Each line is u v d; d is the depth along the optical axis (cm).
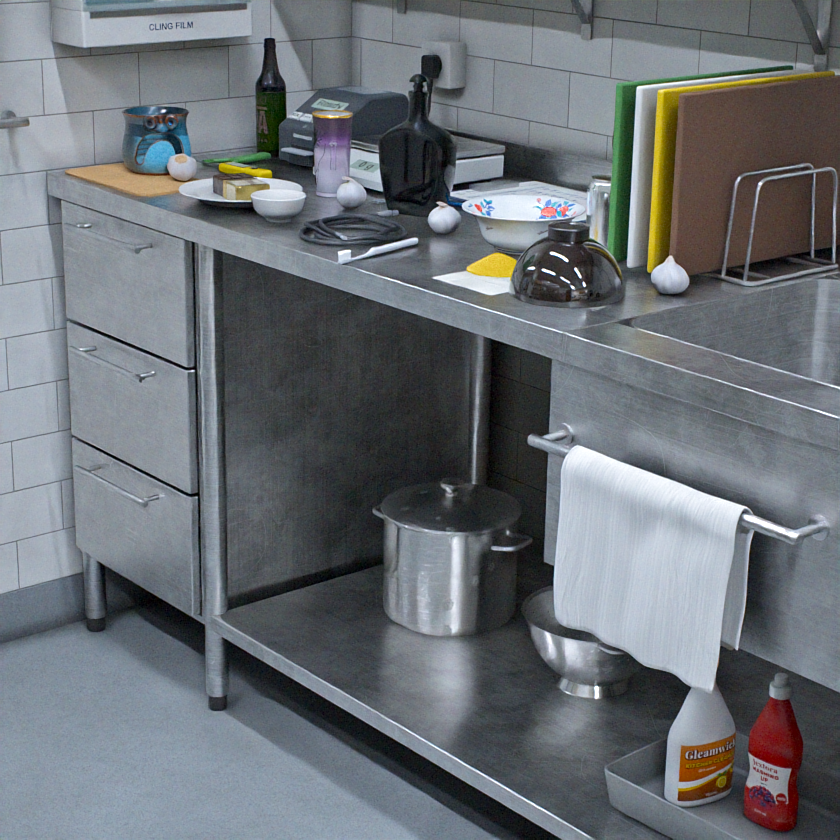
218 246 293.9
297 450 328.8
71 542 358.9
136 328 321.0
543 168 332.6
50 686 337.0
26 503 350.1
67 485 355.0
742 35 294.9
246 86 358.5
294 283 318.9
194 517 319.4
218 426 312.0
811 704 293.8
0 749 314.1
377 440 340.6
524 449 354.8
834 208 269.7
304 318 322.3
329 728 323.4
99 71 337.0
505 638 315.3
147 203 308.6
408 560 313.4
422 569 312.3
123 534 338.6
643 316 244.3
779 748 251.7
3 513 347.4
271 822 292.9
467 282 260.0
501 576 315.7
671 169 259.0
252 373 317.9
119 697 333.3
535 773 270.8
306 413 328.0
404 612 316.9
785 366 266.0
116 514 339.3
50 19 327.8
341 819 294.2
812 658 215.1
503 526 312.1
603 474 227.0
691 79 268.8
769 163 266.2
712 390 217.7
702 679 220.0
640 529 224.2
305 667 303.1
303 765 310.6
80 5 319.0
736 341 257.7
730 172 261.2
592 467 228.4
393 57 363.1
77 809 295.7
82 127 337.6
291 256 278.9
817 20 282.6
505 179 335.1
